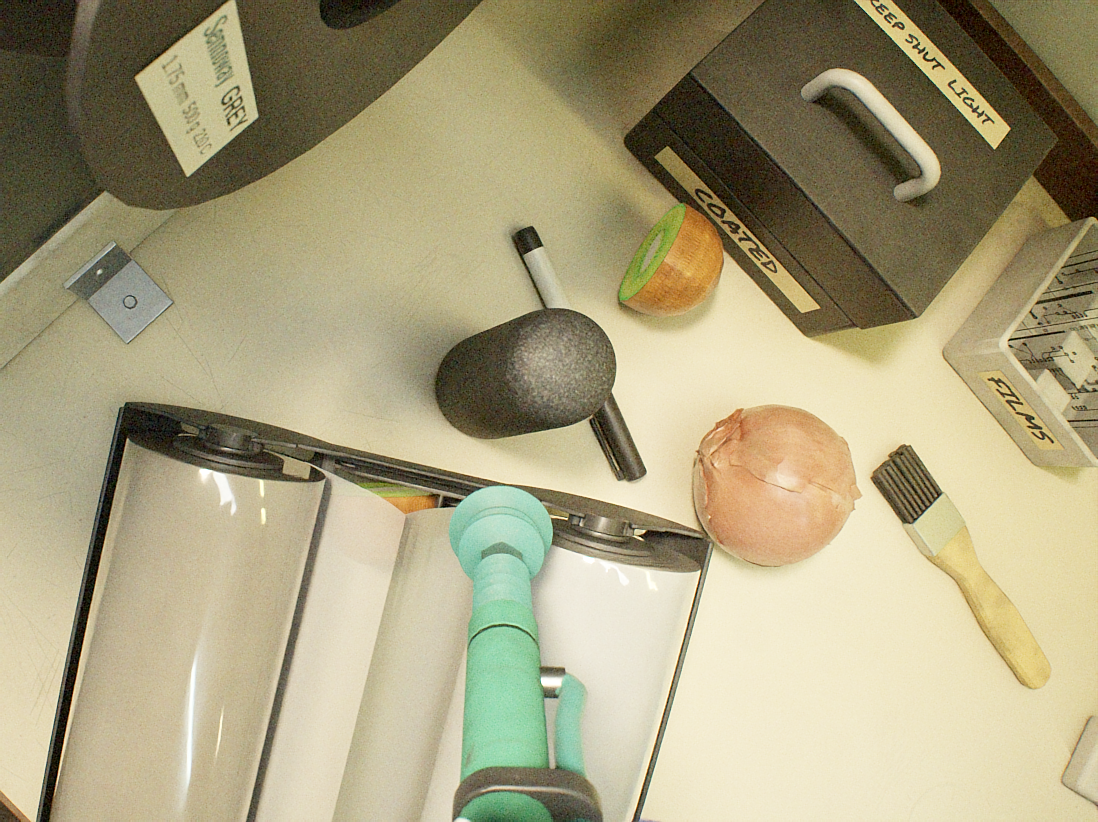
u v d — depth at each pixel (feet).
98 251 1.171
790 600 1.327
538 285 1.322
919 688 1.331
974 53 1.159
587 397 0.870
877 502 1.361
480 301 1.334
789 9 1.133
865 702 1.319
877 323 1.184
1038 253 1.369
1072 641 1.370
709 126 1.161
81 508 1.238
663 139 1.278
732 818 1.276
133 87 0.408
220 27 0.424
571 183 1.372
